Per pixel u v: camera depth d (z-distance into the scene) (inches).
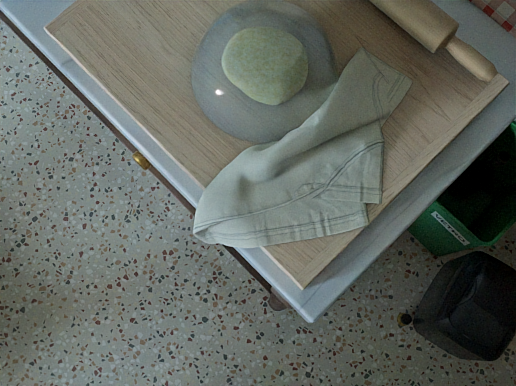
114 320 64.80
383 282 65.99
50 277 65.74
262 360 64.04
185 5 34.91
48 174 68.30
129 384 63.36
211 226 33.22
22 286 65.50
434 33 32.80
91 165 68.58
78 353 64.00
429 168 33.71
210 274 65.99
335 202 32.33
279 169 32.45
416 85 33.96
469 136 34.15
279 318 65.02
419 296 65.69
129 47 34.30
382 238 32.81
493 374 63.96
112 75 33.91
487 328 55.43
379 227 32.94
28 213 67.29
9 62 71.27
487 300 55.83
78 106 70.14
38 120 69.71
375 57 34.23
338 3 35.04
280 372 63.78
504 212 58.93
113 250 66.47
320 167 32.57
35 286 65.51
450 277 58.60
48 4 35.71
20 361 63.76
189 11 34.83
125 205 67.60
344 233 32.04
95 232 66.89
